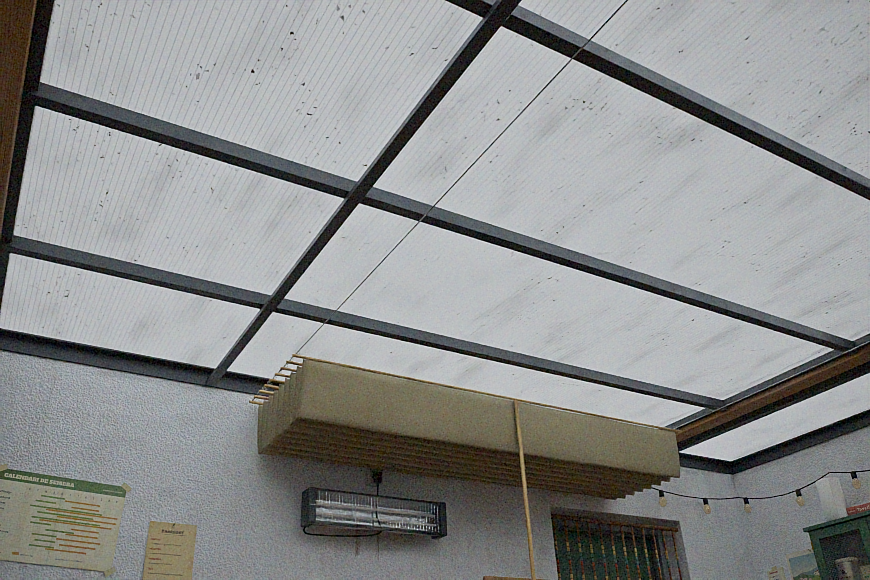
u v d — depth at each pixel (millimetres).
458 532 3320
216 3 1543
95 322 2688
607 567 3882
